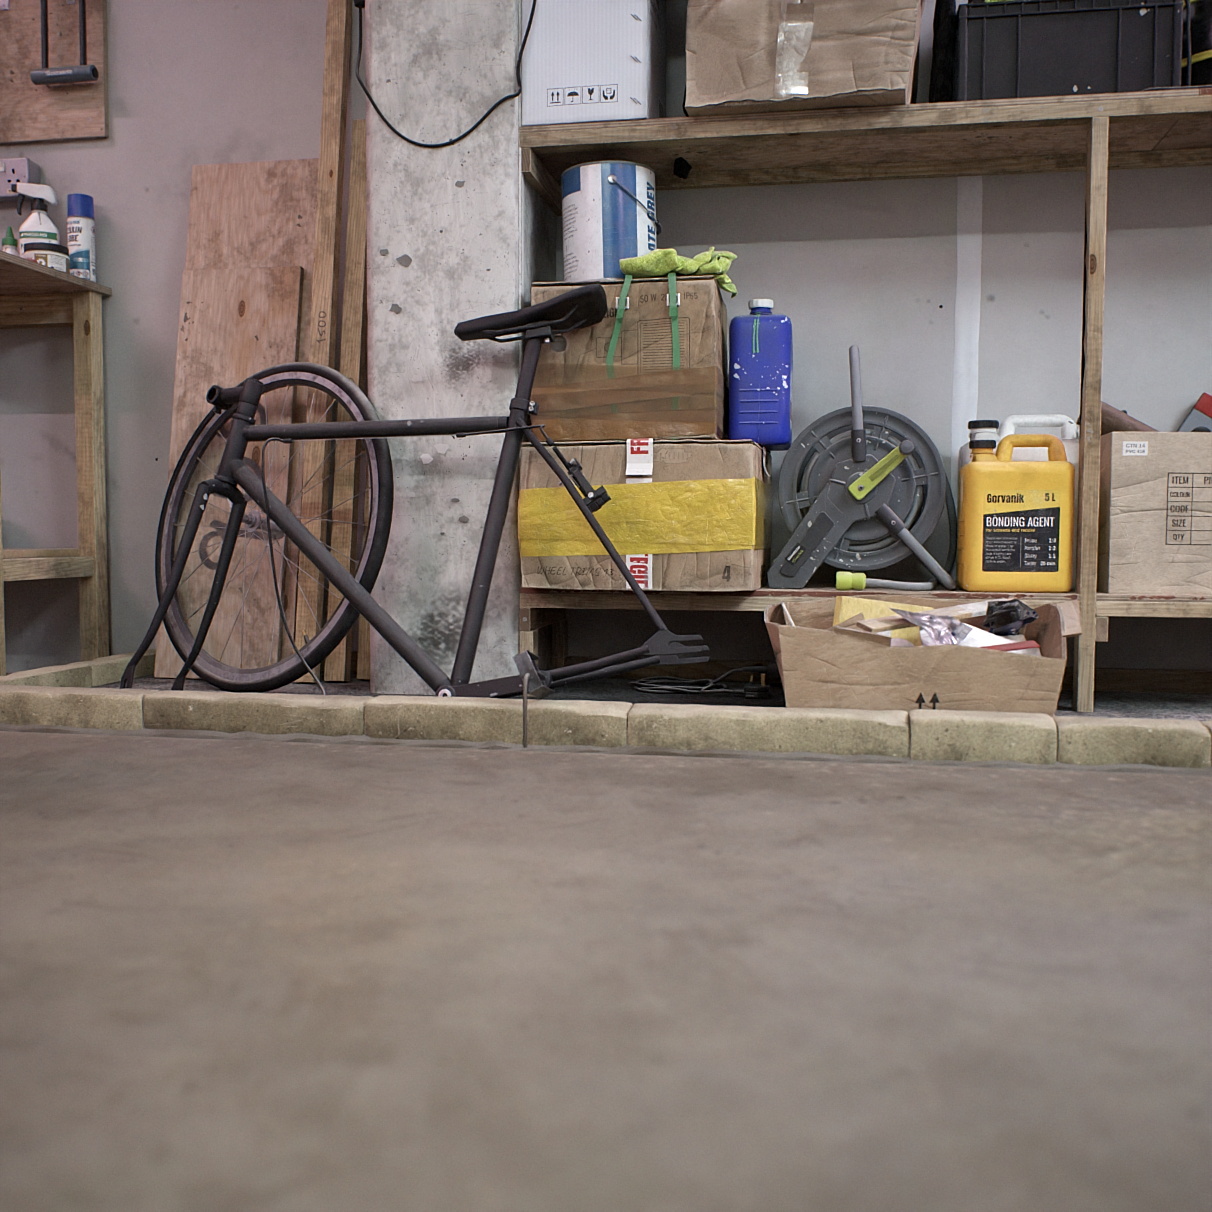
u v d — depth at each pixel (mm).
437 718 1897
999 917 1063
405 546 2311
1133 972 930
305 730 1939
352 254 2567
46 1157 649
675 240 2519
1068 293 2388
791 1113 703
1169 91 2035
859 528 2245
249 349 2590
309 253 2609
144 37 2704
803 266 2476
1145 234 2356
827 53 2074
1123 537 2119
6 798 1520
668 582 2159
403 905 1093
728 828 1381
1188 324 2351
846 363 2472
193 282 2631
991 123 2095
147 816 1428
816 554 2244
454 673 2051
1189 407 2360
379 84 2263
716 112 2158
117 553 2791
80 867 1210
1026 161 2362
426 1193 616
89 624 2737
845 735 1785
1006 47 2132
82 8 2670
